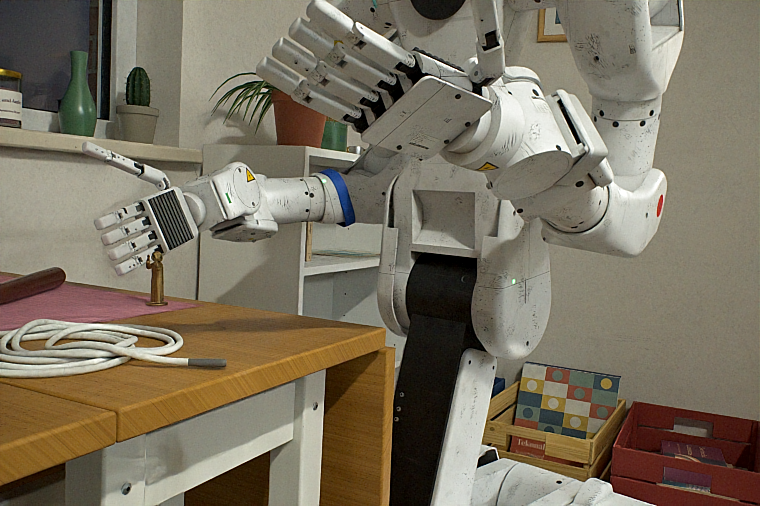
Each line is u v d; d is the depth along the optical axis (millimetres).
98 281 1386
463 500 1036
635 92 881
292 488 729
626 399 2364
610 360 2380
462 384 1004
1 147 1184
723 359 2226
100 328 634
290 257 1503
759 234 2164
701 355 2254
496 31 502
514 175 630
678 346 2283
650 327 2318
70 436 404
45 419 410
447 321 1030
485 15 489
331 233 2104
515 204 704
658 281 2300
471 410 1029
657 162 2283
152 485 552
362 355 713
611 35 842
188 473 588
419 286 1055
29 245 1246
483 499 1309
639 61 837
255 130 1777
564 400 2361
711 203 2219
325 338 681
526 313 1015
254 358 585
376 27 1093
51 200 1277
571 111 654
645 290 2319
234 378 532
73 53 1345
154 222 946
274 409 691
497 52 518
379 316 2074
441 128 572
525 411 2406
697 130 2226
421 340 1050
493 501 1338
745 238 2181
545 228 907
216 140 1652
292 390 716
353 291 2109
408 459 1017
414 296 1060
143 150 1412
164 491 565
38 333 608
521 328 1008
